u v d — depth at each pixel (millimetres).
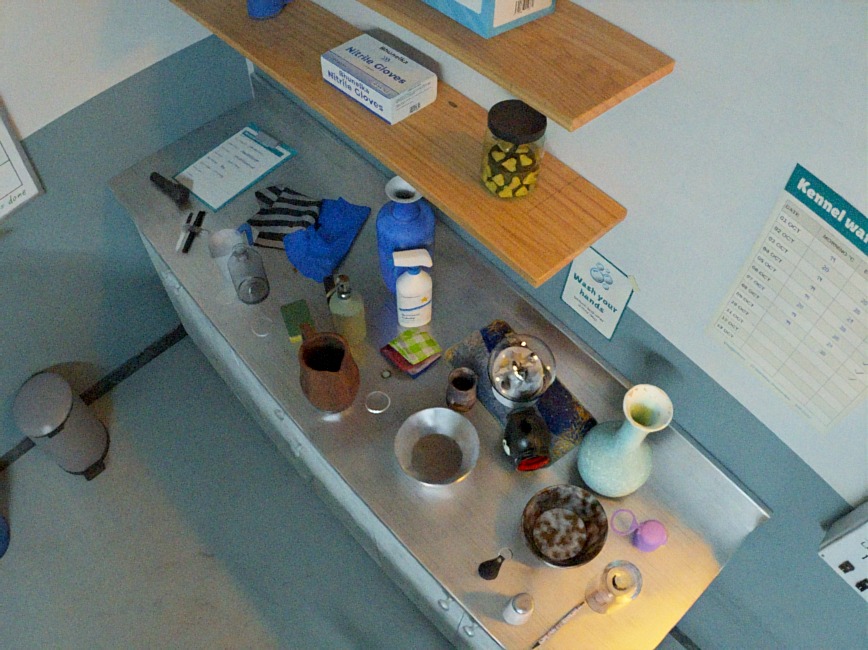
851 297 851
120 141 1822
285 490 2302
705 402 1267
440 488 1396
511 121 1027
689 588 1278
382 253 1507
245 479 2317
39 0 1329
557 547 1325
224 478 2315
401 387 1524
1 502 2190
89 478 2234
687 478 1415
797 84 737
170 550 2155
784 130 796
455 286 1683
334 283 1574
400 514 1362
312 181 1873
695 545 1330
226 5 1501
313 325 1570
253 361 1549
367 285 1677
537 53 854
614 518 1365
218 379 2533
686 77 875
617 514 1370
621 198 1135
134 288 2262
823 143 757
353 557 2181
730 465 1310
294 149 1942
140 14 1580
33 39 1389
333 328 1605
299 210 1779
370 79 1214
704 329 1154
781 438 1139
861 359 891
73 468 2232
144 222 1782
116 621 1995
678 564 1307
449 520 1358
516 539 1338
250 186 1857
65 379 2104
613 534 1345
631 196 1113
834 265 848
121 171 1898
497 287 1609
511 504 1380
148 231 1763
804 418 1061
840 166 754
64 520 2179
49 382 2068
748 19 736
